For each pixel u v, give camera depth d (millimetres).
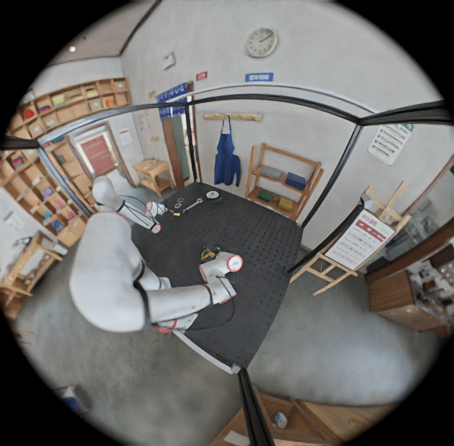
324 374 530
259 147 1147
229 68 592
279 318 1110
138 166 2261
